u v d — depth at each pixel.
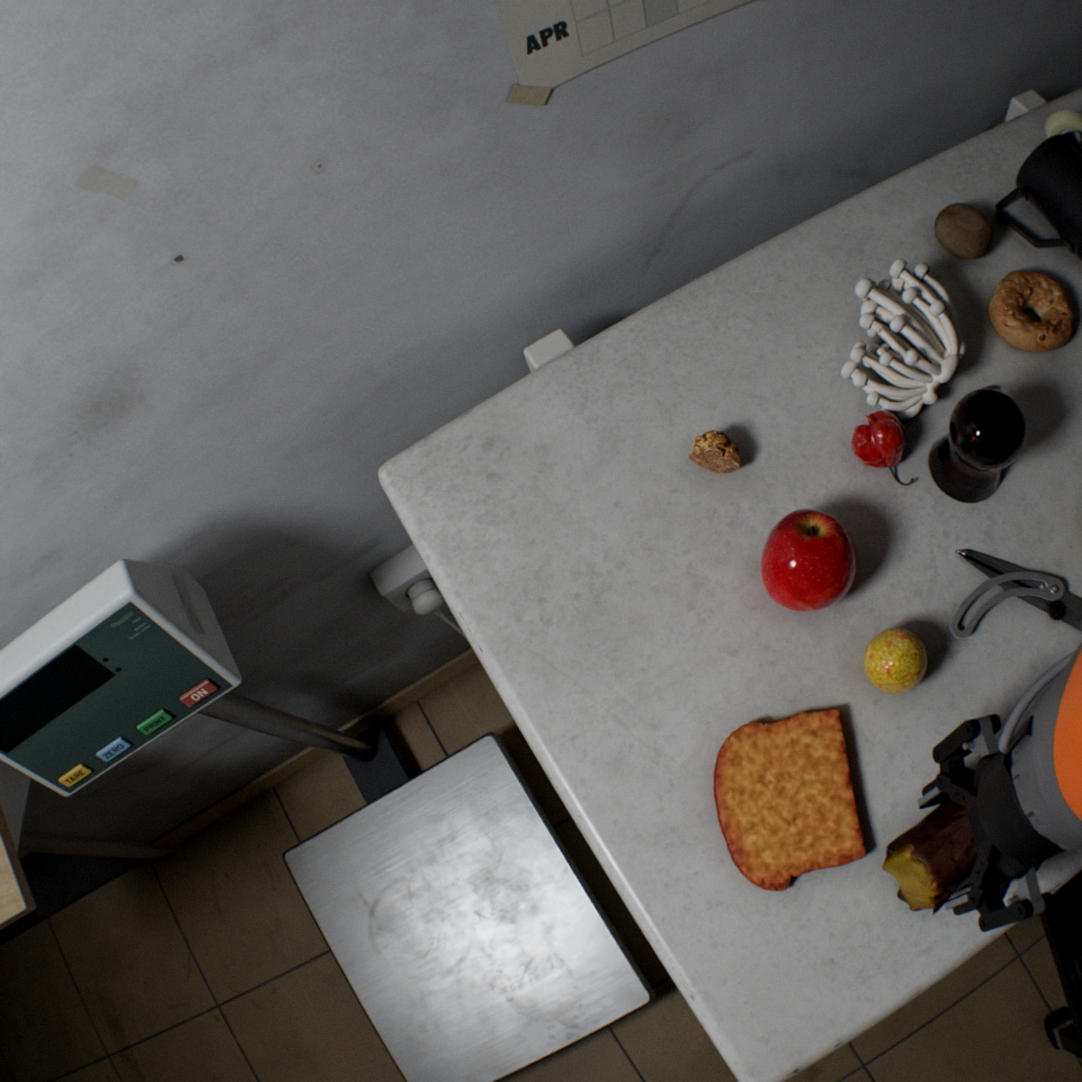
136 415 0.636
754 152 0.763
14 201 0.418
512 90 0.564
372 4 0.446
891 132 0.836
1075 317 0.713
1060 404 0.691
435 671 1.512
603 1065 1.334
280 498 0.847
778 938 0.602
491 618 0.713
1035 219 0.752
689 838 0.636
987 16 0.717
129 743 0.771
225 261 0.563
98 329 0.543
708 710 0.664
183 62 0.412
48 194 0.430
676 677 0.675
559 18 0.523
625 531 0.718
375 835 1.404
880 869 0.605
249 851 1.543
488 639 0.708
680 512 0.716
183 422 0.676
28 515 0.648
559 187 0.682
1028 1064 1.202
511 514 0.738
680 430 0.738
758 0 0.586
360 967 1.338
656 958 1.381
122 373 0.591
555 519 0.730
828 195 0.890
